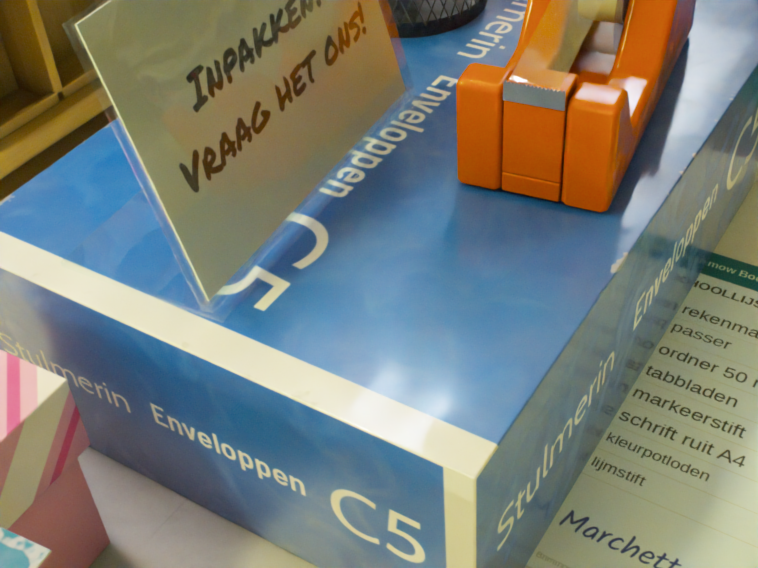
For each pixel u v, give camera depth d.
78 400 0.436
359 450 0.339
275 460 0.374
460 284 0.377
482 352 0.352
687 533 0.411
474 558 0.341
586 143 0.383
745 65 0.476
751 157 0.539
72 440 0.374
